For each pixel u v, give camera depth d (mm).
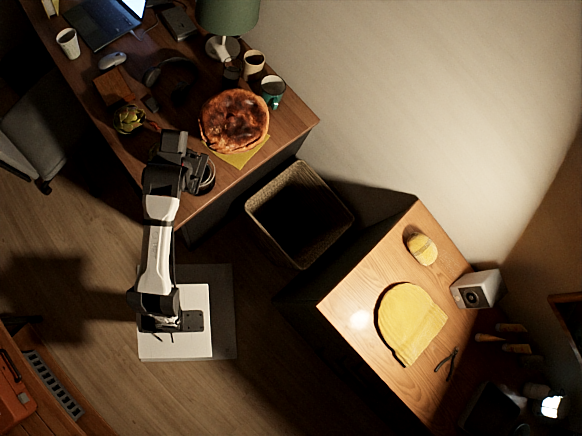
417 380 910
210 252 1719
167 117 1057
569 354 873
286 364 1673
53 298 1454
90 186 1558
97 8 1073
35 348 1233
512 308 1014
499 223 858
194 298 1022
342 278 941
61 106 1244
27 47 1442
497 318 1033
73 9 1049
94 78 1023
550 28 439
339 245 1598
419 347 905
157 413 1453
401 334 898
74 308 1474
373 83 907
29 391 947
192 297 1021
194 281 1653
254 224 1359
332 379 1708
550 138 584
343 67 952
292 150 1368
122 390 1438
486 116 691
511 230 835
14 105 1187
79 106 1266
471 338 988
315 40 956
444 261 1026
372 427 1688
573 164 568
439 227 1051
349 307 914
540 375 1034
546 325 909
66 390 1221
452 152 847
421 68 748
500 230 870
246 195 1482
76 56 1015
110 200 1648
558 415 850
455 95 723
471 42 597
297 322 1429
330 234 1505
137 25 1098
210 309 1639
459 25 591
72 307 1472
